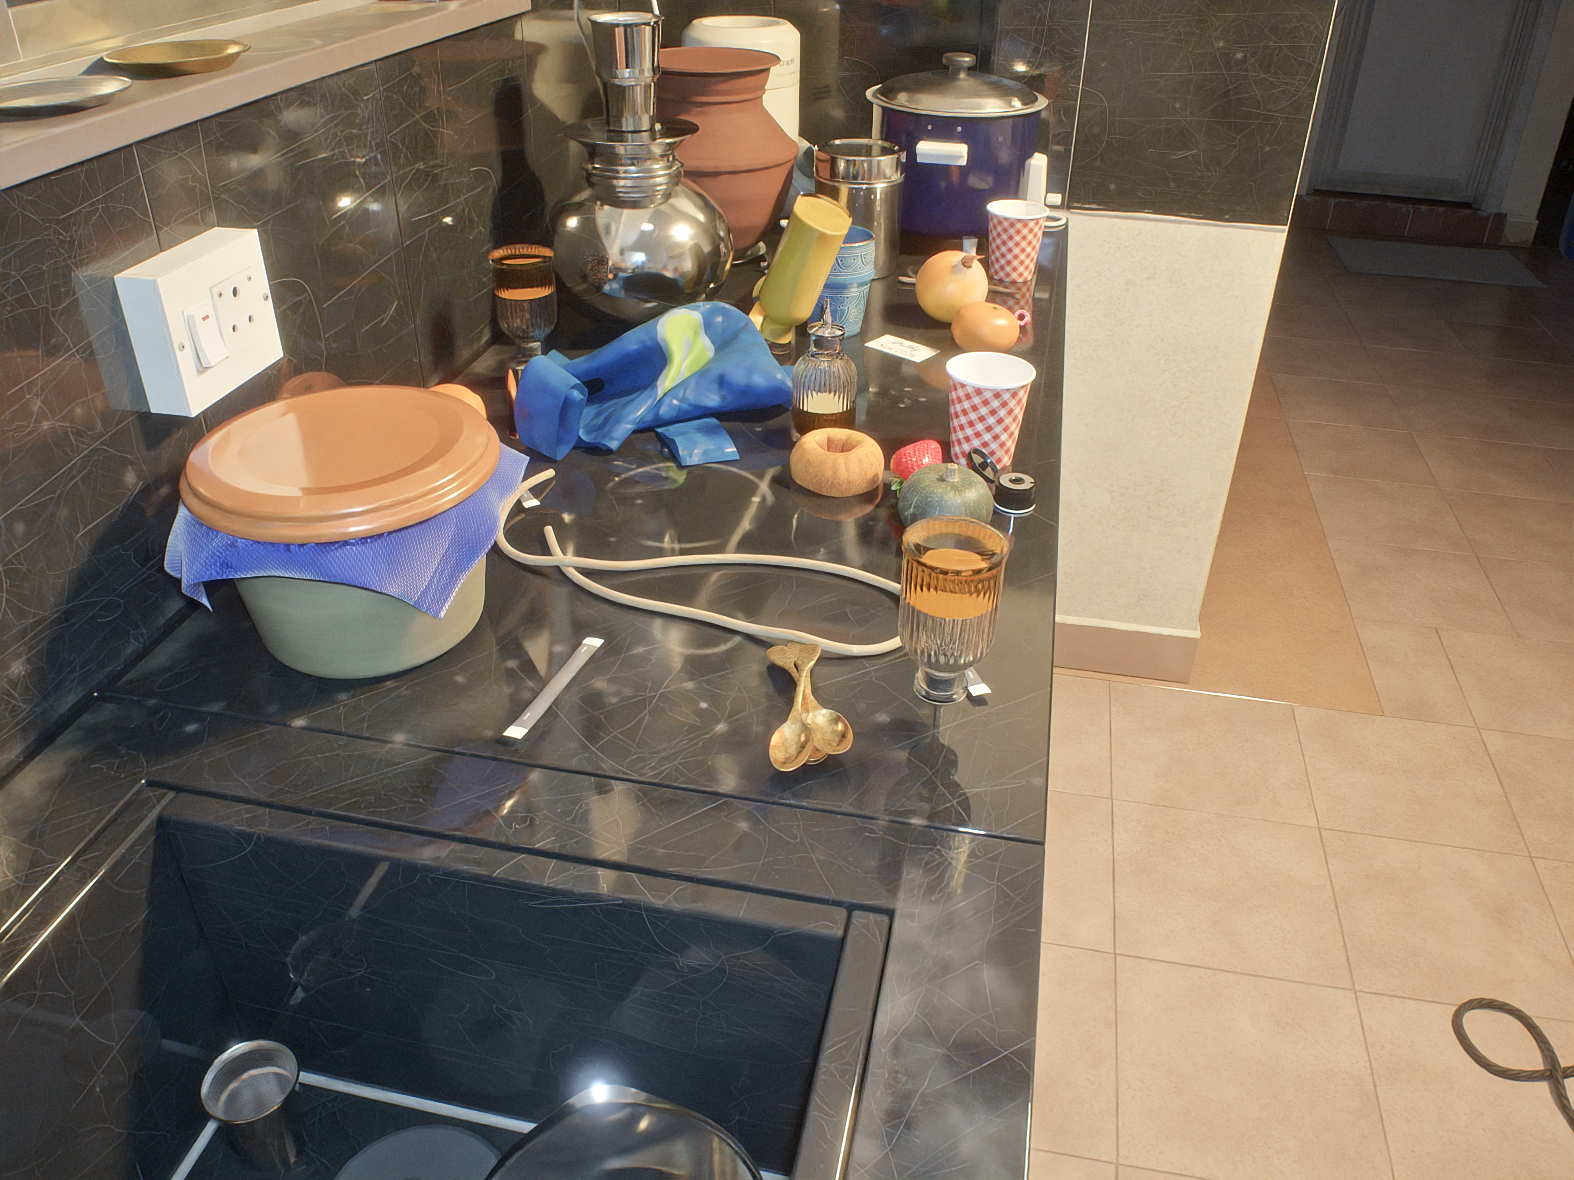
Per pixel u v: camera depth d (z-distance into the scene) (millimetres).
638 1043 685
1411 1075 1417
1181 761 1905
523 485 971
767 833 661
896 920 610
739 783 695
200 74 793
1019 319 1330
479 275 1221
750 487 1001
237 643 804
